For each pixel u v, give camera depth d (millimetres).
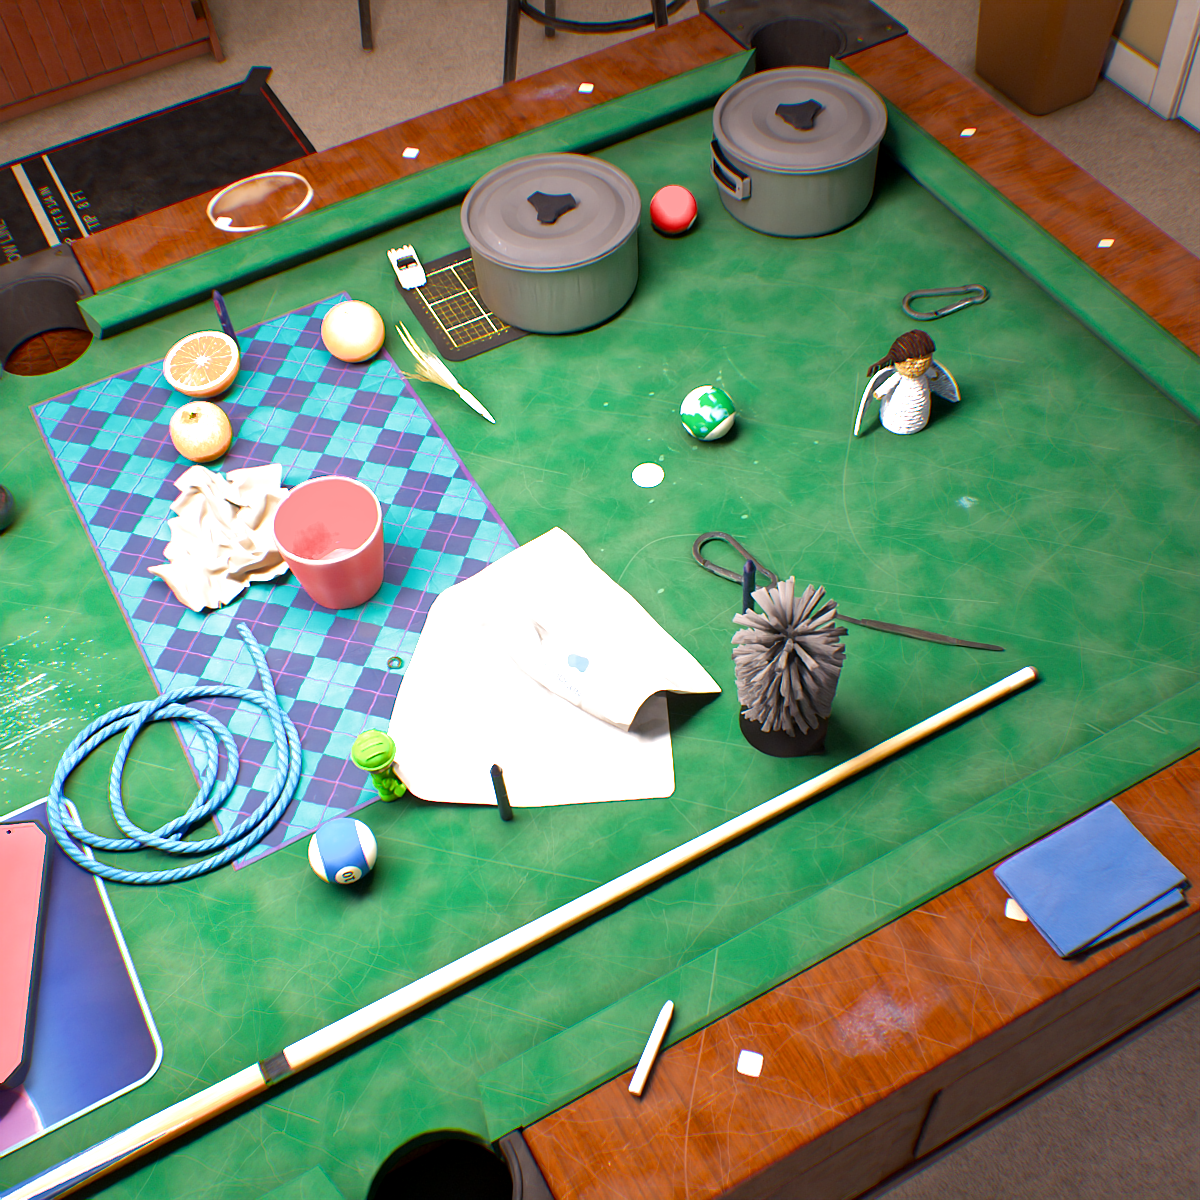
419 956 1193
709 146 1831
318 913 1222
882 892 1156
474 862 1242
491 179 1640
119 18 3187
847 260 1683
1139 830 1174
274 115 3241
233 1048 1155
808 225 1686
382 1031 1156
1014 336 1589
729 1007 1105
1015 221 1641
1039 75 2988
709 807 1260
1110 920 1122
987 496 1453
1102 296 1557
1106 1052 1449
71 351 1794
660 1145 1047
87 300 1659
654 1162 1040
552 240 1561
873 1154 1233
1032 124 3054
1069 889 1140
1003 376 1553
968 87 1800
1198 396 1461
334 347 1592
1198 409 1452
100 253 1710
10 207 3096
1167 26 2937
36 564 1478
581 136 1791
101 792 1308
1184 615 1351
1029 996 1096
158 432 1581
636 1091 1063
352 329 1580
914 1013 1094
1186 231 2818
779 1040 1088
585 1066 1086
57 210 3079
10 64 3142
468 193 1620
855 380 1564
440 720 1318
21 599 1451
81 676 1388
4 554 1489
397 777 1287
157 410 1602
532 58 3321
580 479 1502
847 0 1932
